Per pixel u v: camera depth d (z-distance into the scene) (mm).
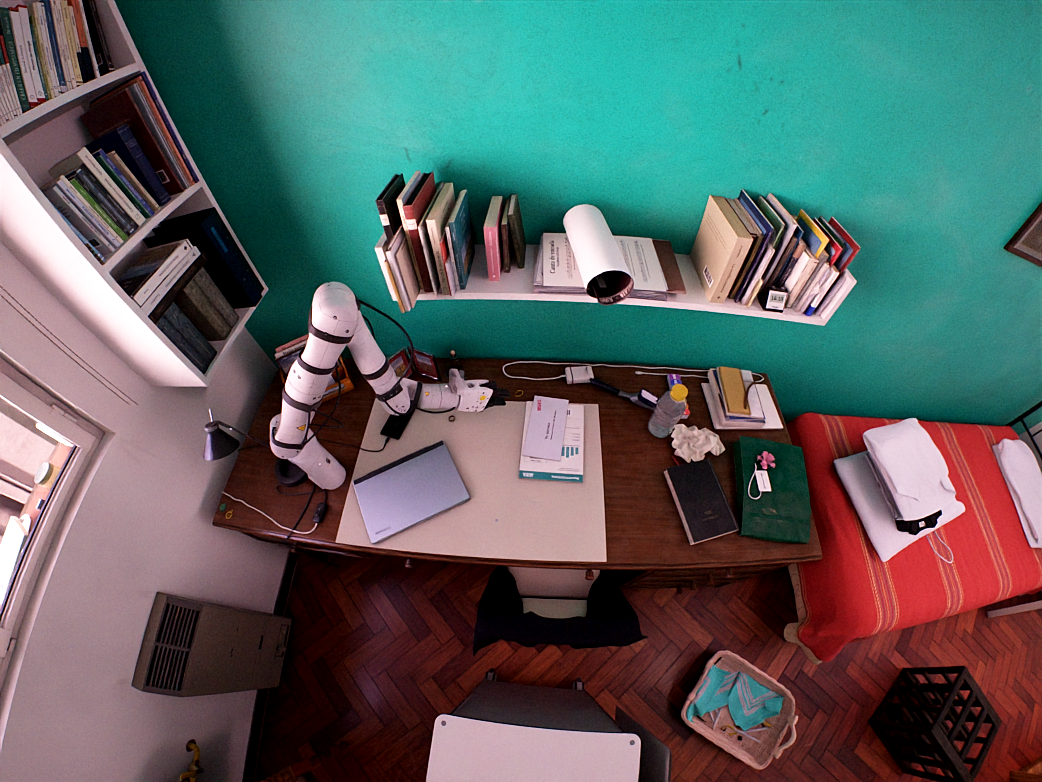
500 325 1260
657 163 750
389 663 1417
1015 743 838
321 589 1585
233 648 1034
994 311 866
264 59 534
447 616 1536
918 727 869
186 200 759
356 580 1616
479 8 495
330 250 1000
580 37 536
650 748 727
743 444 1101
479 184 832
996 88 363
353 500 1077
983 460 1252
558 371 1336
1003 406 1332
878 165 622
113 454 748
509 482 1106
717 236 775
